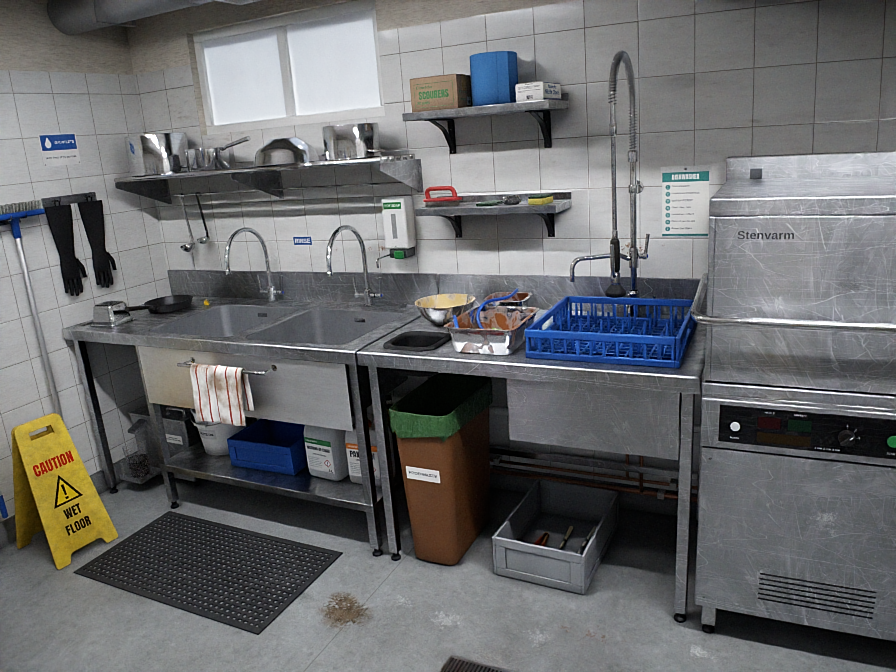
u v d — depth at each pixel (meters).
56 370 3.273
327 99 3.176
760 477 1.976
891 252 1.682
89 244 3.399
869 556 1.900
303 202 3.323
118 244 3.555
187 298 3.632
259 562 2.823
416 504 2.675
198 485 3.542
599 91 2.593
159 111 3.560
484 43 2.729
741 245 1.833
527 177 2.809
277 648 2.322
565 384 2.218
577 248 2.802
